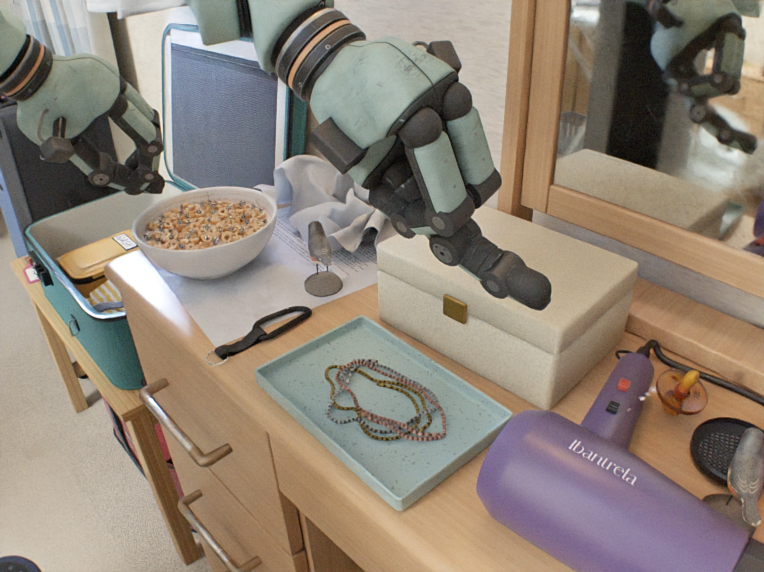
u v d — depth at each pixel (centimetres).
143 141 61.3
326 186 80.9
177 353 66.6
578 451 36.2
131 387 95.8
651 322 57.1
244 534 77.4
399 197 42.0
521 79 59.0
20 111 54.9
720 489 42.8
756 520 34.4
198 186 124.3
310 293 66.3
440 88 35.2
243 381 54.6
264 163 104.8
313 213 76.2
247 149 107.6
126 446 134.3
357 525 48.4
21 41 49.0
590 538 33.6
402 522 41.8
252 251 66.5
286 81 39.3
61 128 53.8
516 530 37.6
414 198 41.8
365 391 52.8
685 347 55.2
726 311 61.0
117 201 127.8
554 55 56.4
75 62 53.6
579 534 34.0
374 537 46.9
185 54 116.1
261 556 75.7
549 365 48.2
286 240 76.9
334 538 53.5
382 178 42.2
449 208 37.5
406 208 41.4
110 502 131.2
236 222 70.3
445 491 44.0
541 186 63.6
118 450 144.7
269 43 37.5
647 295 60.9
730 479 38.4
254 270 70.9
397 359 56.3
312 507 54.3
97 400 159.9
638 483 34.2
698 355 54.4
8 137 127.4
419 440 47.5
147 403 71.1
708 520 32.4
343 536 51.7
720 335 55.0
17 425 151.1
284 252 74.3
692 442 45.5
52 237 120.3
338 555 70.6
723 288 60.3
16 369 170.7
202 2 36.6
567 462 35.8
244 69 102.5
